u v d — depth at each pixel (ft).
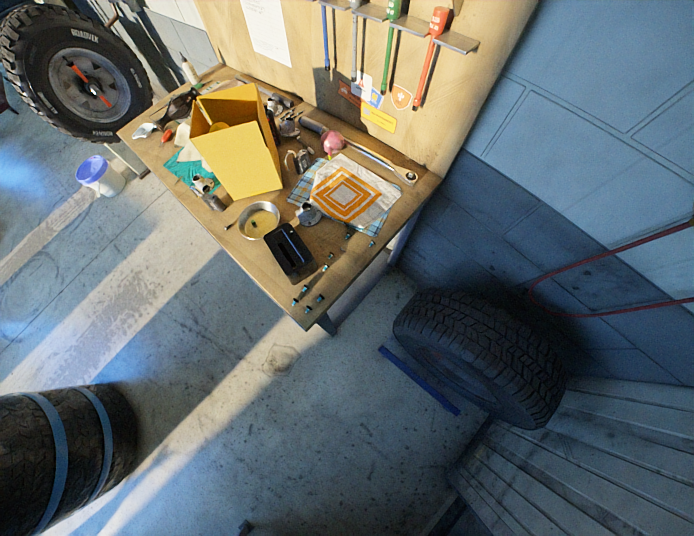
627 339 1.903
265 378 4.398
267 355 4.537
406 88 1.659
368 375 4.354
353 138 2.354
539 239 1.945
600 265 1.649
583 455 2.123
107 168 5.520
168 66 4.811
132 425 3.957
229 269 5.137
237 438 4.043
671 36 0.712
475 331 2.159
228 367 4.479
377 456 3.874
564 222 1.650
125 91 4.153
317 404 4.219
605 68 0.910
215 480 3.795
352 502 3.629
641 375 2.031
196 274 5.137
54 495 2.472
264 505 3.647
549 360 1.940
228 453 3.954
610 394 2.313
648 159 1.023
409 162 2.224
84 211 5.983
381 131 2.215
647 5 0.701
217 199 1.975
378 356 4.457
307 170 2.224
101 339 4.726
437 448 3.859
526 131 1.394
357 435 4.011
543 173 1.513
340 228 2.013
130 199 5.994
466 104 1.447
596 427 2.209
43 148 7.179
